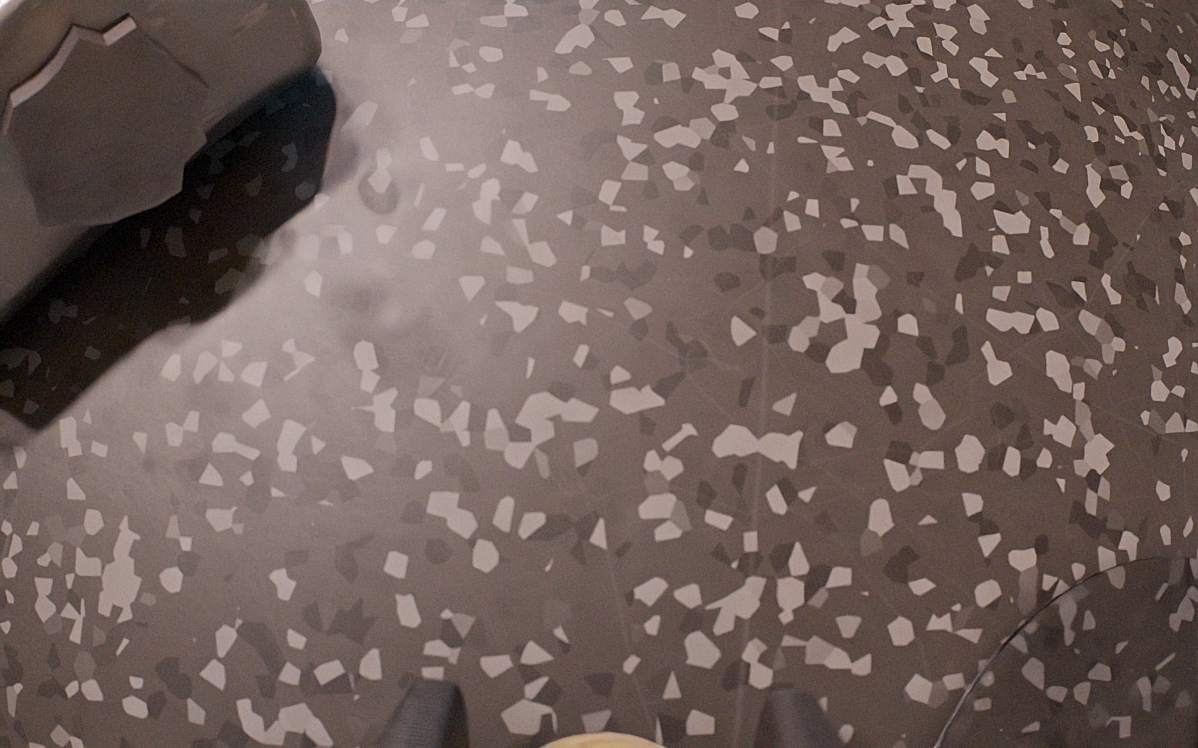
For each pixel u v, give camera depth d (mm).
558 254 84
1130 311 87
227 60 75
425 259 83
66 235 73
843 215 88
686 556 76
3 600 69
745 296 84
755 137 90
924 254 87
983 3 100
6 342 77
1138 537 79
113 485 74
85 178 67
